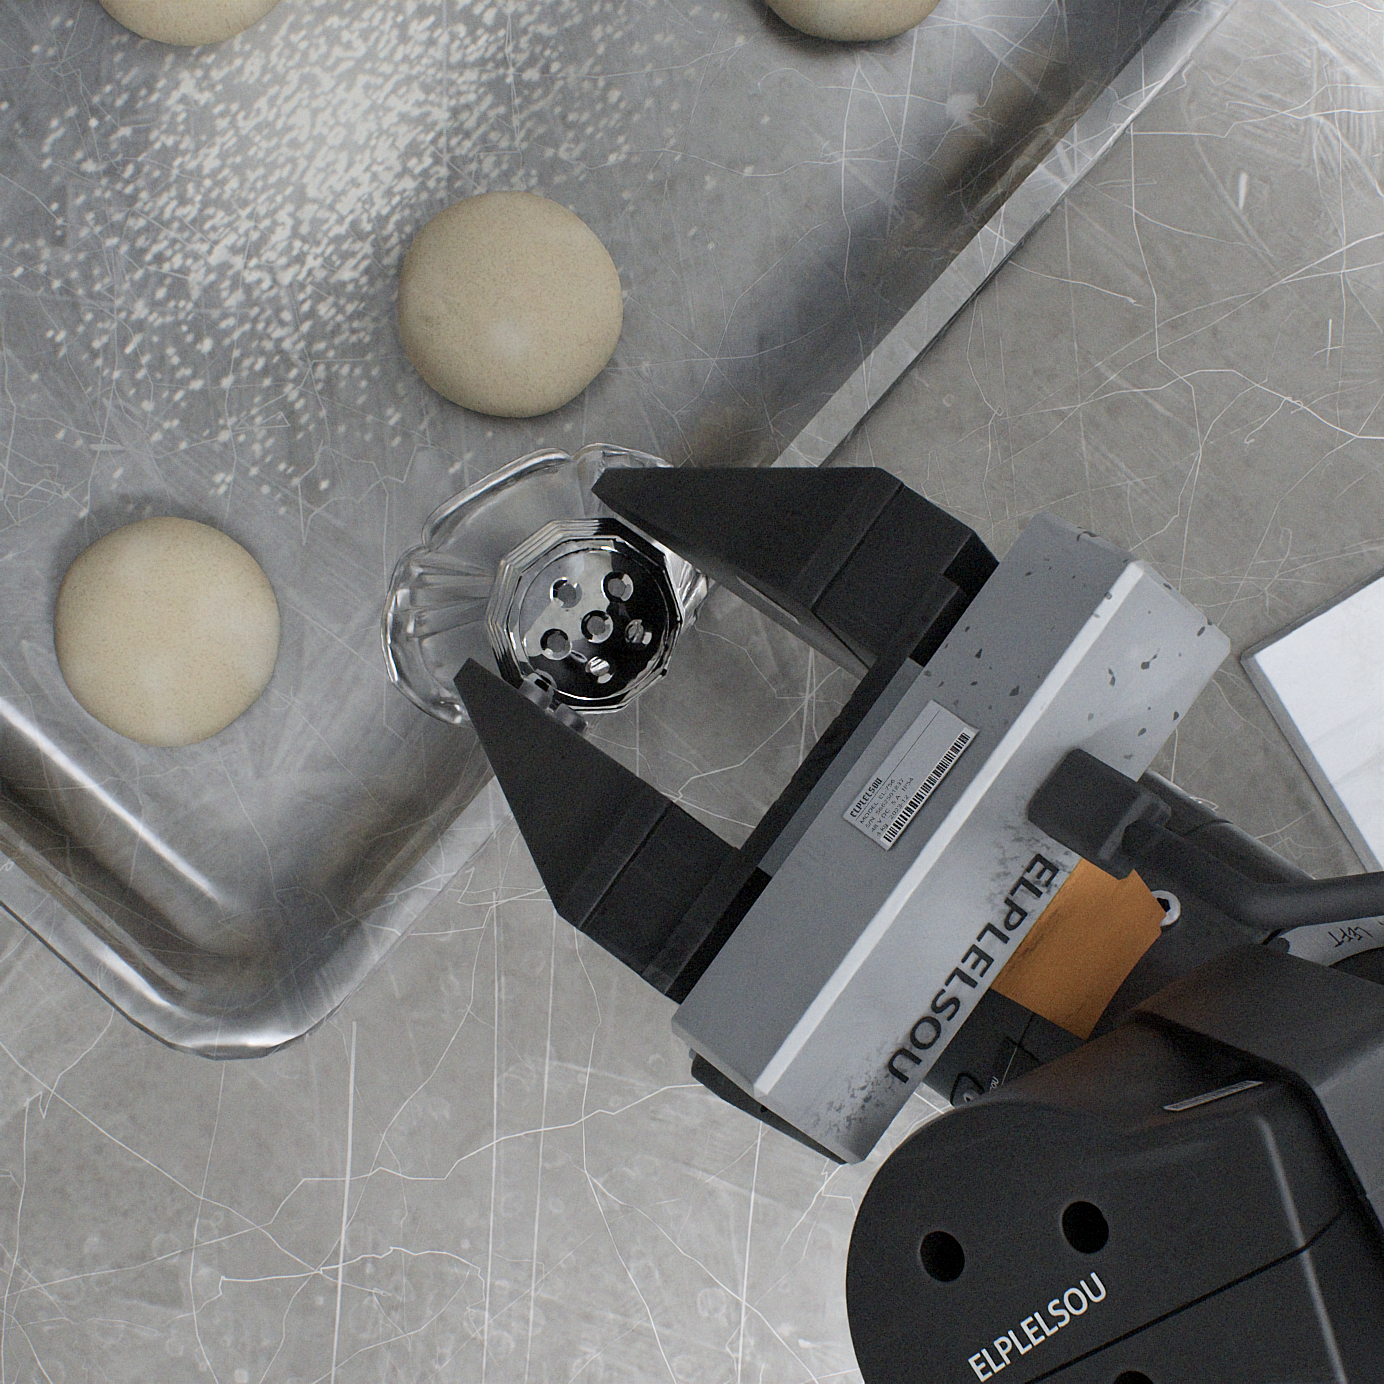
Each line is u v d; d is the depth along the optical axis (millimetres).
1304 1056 472
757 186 826
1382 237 829
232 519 823
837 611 581
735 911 573
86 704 802
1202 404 828
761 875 573
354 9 827
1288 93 830
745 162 826
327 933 805
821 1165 821
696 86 826
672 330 825
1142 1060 498
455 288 796
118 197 825
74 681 800
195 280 824
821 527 586
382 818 815
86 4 826
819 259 825
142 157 825
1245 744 825
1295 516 827
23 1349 819
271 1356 819
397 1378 819
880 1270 496
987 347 828
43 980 822
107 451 823
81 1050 821
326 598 822
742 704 825
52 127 825
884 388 805
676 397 824
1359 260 829
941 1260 496
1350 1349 463
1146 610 502
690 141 826
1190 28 808
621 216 825
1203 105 830
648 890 578
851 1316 500
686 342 825
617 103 826
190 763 821
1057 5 827
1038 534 514
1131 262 829
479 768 805
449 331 798
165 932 810
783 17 814
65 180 825
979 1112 484
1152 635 504
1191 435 827
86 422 823
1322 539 827
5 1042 821
